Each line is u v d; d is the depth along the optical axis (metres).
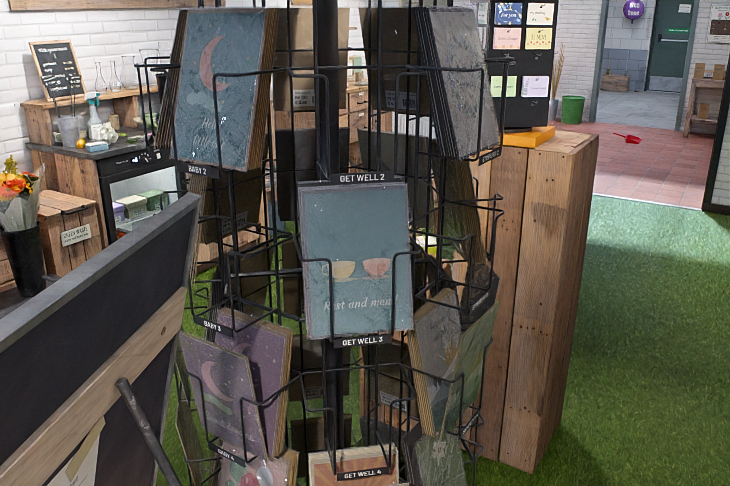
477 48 0.773
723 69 7.395
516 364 2.032
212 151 0.693
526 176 1.835
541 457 2.198
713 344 2.962
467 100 0.739
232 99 0.675
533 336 1.968
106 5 3.484
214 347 0.763
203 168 0.685
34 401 0.321
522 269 1.919
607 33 12.250
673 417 2.433
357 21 5.740
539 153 1.780
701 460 2.196
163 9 3.864
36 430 0.331
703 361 2.822
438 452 0.940
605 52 12.379
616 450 2.269
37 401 0.325
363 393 2.272
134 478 0.535
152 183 3.610
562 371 2.223
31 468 0.327
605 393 2.598
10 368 0.289
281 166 1.066
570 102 8.541
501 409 2.117
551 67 1.777
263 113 0.673
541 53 1.760
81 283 0.331
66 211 2.876
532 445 2.094
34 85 3.241
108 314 0.383
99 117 3.622
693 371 2.741
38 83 3.258
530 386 2.029
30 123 3.198
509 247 1.920
